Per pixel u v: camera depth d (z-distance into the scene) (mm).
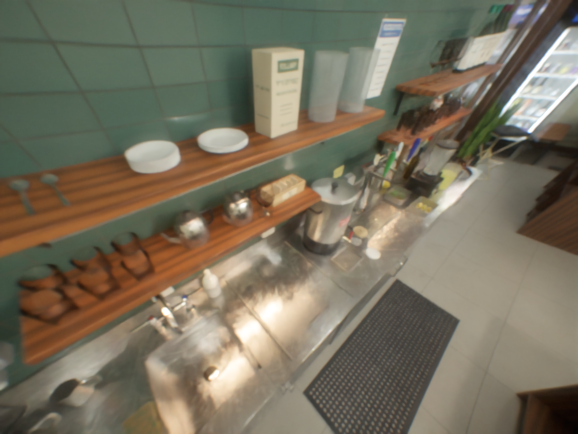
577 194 2428
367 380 1643
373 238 1468
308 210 1217
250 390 850
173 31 540
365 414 1514
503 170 4087
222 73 659
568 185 2768
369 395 1580
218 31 599
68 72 472
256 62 609
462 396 1621
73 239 641
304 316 1049
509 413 1580
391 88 1352
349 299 1121
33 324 567
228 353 1115
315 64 869
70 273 673
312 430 1449
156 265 702
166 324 1020
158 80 568
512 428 1528
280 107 674
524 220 3073
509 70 3167
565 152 4586
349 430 1448
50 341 539
